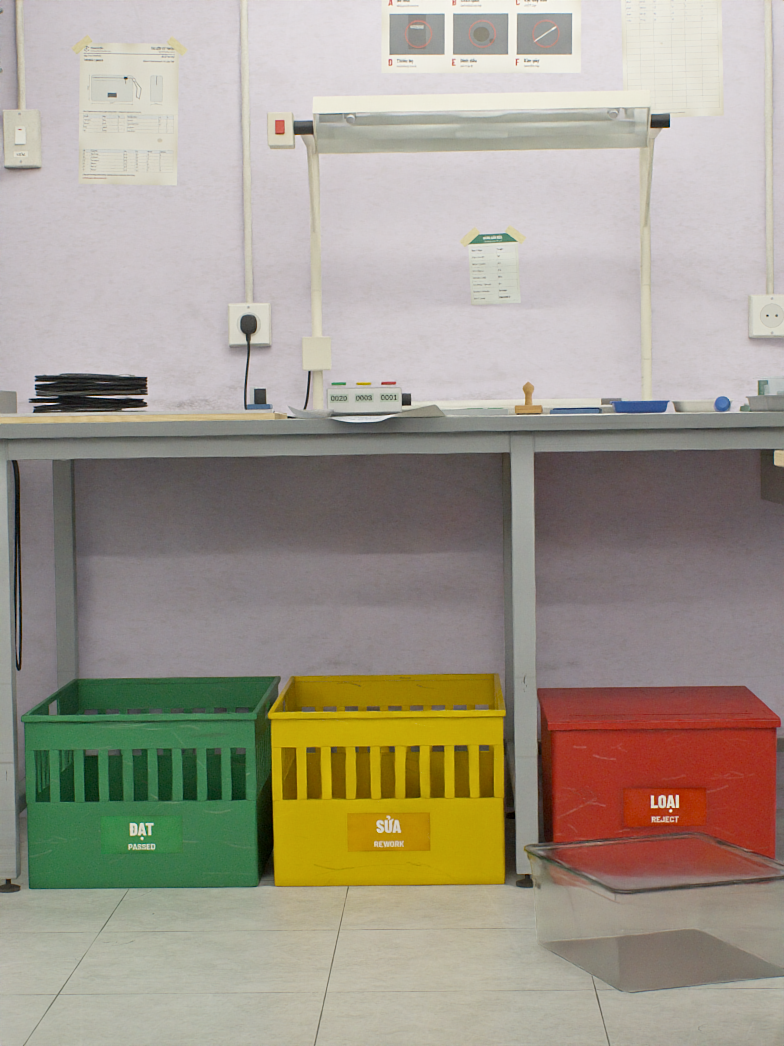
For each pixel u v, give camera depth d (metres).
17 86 4.731
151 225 4.739
